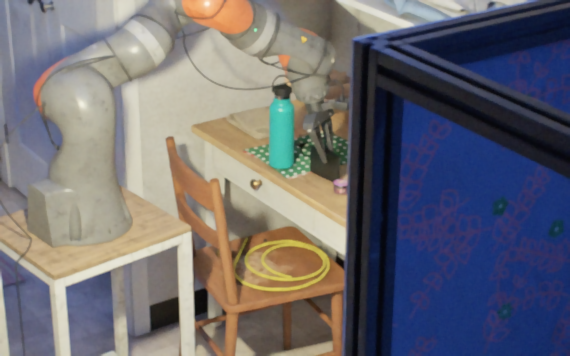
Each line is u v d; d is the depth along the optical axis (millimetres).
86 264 3076
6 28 4855
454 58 1354
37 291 4459
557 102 1534
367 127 1337
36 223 3179
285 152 3613
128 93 3813
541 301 1665
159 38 3126
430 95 1239
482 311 1604
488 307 1607
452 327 1582
